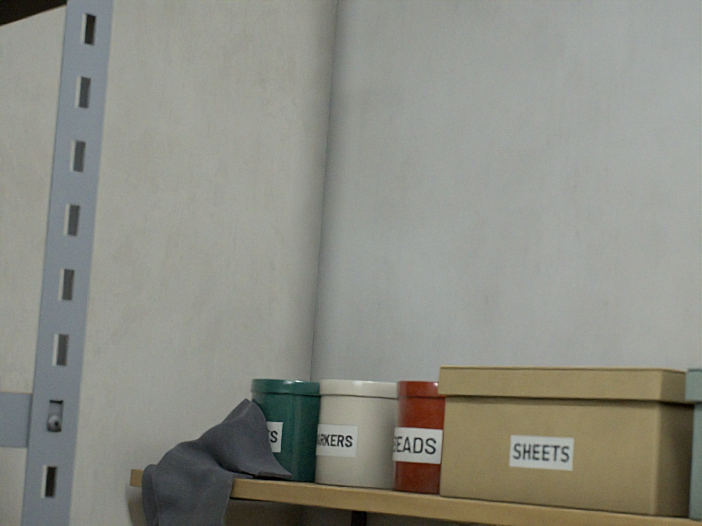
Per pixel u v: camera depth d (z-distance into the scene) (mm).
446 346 1898
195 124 2005
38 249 1882
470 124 1911
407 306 1958
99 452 1915
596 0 1780
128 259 1946
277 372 2057
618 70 1744
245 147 2044
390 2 2048
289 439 1823
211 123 2018
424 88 1980
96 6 1417
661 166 1684
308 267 2090
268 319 2053
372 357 1996
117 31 1950
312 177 2099
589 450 1409
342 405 1738
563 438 1431
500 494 1479
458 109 1929
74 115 1401
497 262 1850
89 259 1403
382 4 2060
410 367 1941
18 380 1861
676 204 1663
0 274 1854
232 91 2037
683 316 1640
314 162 2101
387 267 1994
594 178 1752
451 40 1953
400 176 1995
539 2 1847
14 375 1859
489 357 1842
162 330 1968
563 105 1800
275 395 1832
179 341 1980
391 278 1986
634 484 1369
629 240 1705
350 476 1726
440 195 1936
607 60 1758
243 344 2031
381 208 2015
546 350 1777
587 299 1740
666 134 1684
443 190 1933
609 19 1762
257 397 1847
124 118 1951
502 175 1860
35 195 1882
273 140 2068
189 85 2002
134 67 1961
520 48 1862
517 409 1476
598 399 1408
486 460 1496
